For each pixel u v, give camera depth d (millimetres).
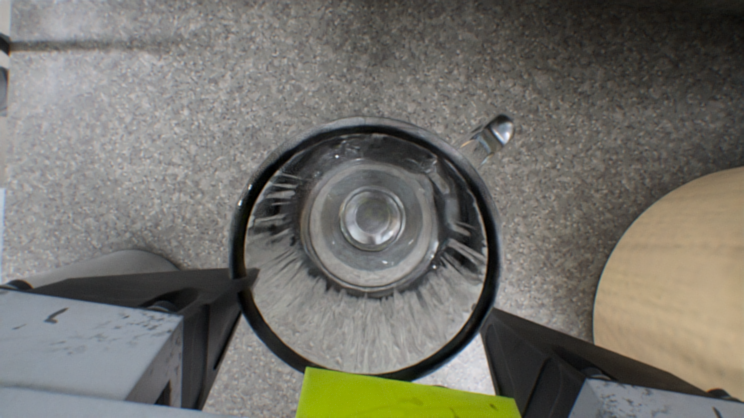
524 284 255
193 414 58
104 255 241
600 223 252
